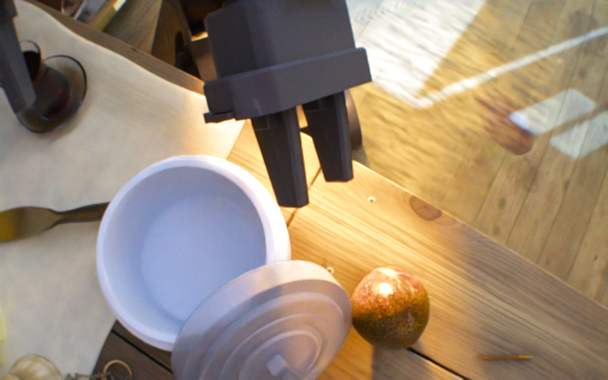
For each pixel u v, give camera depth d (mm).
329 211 507
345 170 320
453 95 1483
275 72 247
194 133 531
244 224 462
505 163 1429
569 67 1494
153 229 461
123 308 367
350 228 503
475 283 485
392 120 1472
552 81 1484
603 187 1399
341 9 288
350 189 512
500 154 1436
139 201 413
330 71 278
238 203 453
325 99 307
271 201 396
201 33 830
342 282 491
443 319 479
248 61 255
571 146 1433
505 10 1548
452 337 474
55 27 574
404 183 1428
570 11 1544
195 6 825
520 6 1551
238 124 531
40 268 506
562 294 477
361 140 1318
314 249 500
